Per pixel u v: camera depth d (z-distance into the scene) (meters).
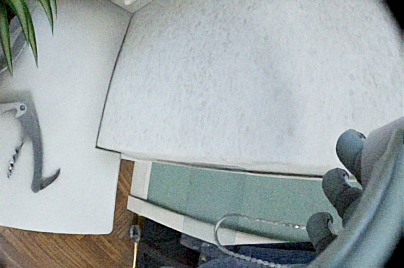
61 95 0.253
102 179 0.302
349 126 0.102
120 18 0.316
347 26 0.107
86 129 0.284
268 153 0.136
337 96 0.111
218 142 0.165
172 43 0.234
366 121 0.095
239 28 0.174
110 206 0.310
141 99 0.247
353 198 0.059
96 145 0.307
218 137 0.166
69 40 0.253
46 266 0.793
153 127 0.220
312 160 0.116
